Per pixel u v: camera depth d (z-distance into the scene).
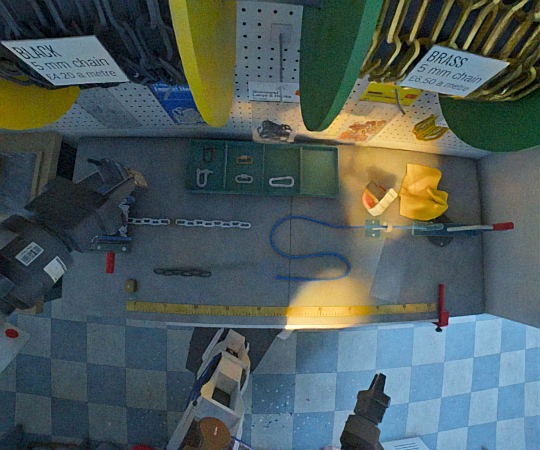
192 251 0.713
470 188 0.790
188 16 0.097
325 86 0.161
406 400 1.501
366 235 0.743
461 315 0.736
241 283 0.711
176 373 1.446
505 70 0.164
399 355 1.536
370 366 1.518
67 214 0.246
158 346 1.460
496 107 0.206
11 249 0.189
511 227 0.543
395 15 0.129
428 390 1.516
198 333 1.326
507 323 1.604
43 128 0.663
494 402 1.527
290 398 1.467
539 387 1.559
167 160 0.740
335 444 1.442
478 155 0.786
